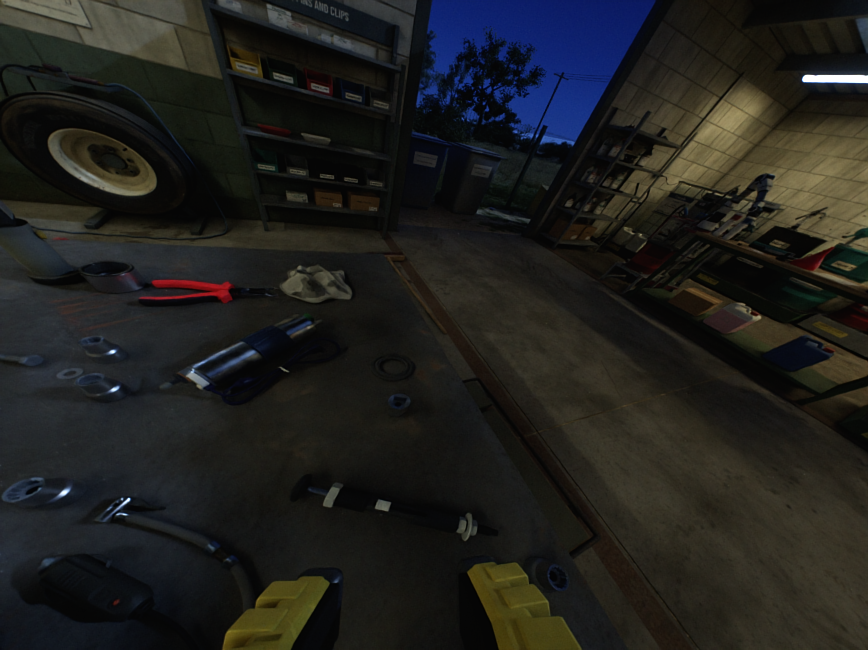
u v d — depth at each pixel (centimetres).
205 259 60.0
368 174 248.4
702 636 85.7
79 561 21.4
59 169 161.1
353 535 27.8
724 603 94.0
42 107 140.6
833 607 100.4
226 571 23.9
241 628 6.3
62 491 24.1
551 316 230.2
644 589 92.2
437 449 36.9
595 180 348.6
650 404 168.3
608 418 151.2
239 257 63.5
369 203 255.1
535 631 6.1
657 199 426.3
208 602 22.3
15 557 22.0
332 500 27.6
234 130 199.0
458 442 38.4
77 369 34.8
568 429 139.1
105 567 21.6
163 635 20.6
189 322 45.0
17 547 22.4
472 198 416.9
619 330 236.8
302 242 238.7
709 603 93.1
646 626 84.7
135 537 24.3
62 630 19.9
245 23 157.5
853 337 314.1
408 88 209.5
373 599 24.5
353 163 240.3
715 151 380.9
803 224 368.4
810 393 222.0
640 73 267.4
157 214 197.3
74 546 23.2
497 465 37.0
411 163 347.3
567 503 109.4
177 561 23.7
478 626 6.6
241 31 163.8
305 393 39.3
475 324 196.1
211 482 28.7
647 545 103.4
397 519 29.7
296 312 52.7
